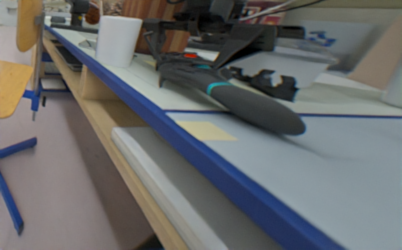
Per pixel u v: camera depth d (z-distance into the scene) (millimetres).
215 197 138
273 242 112
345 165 102
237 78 237
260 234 116
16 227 480
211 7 224
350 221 72
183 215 124
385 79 231
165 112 146
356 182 91
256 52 191
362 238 67
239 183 88
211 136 119
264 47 187
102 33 269
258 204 81
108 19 255
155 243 290
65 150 777
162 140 197
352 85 246
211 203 133
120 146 196
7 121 944
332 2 360
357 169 99
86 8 593
